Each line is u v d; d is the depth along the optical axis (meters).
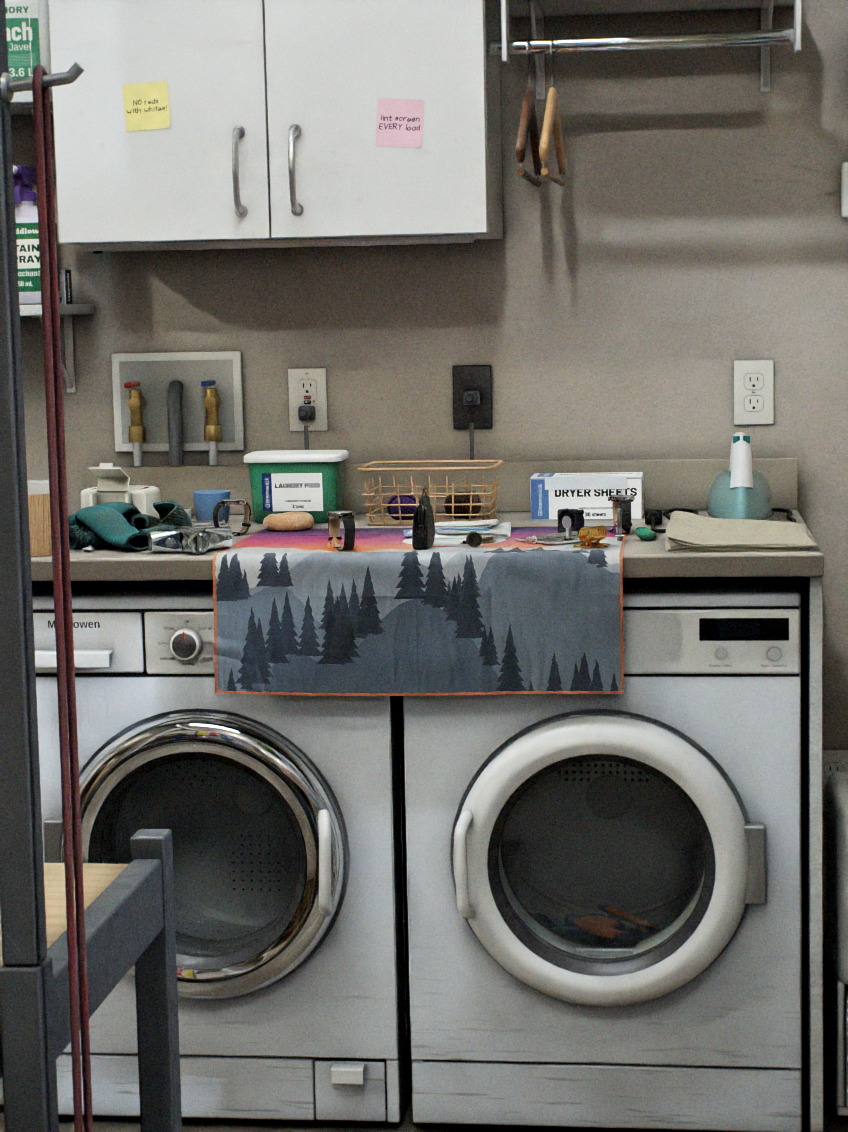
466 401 3.786
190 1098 3.357
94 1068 3.370
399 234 3.473
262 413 3.860
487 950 3.242
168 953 1.780
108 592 3.314
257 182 3.489
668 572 3.120
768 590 3.176
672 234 3.736
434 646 3.168
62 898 1.698
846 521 3.761
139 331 3.869
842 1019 3.258
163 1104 1.794
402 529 3.526
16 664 1.400
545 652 3.150
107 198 3.522
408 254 3.795
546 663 3.152
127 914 1.656
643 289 3.753
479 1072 3.296
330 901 3.200
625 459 3.793
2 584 1.395
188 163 3.499
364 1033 3.308
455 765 3.240
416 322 3.807
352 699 3.247
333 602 3.179
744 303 3.736
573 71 3.723
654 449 3.785
